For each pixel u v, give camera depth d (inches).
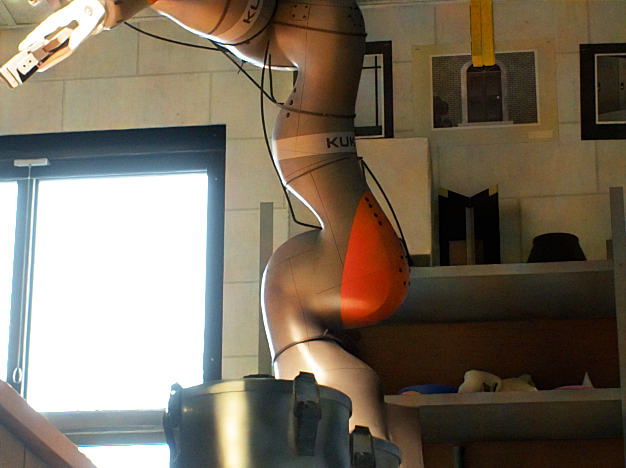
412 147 175.97
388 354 183.54
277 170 117.95
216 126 195.13
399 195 174.42
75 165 196.77
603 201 186.59
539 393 165.34
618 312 166.84
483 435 177.08
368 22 196.85
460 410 167.94
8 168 197.67
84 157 196.24
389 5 196.58
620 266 168.26
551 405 166.16
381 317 117.97
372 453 66.09
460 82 193.01
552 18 194.26
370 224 117.04
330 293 116.60
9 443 89.44
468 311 180.26
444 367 182.34
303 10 117.20
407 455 115.61
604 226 185.67
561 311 180.20
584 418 170.68
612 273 169.14
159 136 195.59
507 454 178.57
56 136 197.14
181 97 196.65
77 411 194.82
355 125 192.87
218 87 196.49
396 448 67.57
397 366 183.00
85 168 196.50
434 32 195.46
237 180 192.53
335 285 116.45
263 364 169.45
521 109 191.09
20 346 197.39
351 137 118.98
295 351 115.83
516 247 186.10
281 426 58.59
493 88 192.30
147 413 193.01
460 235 182.23
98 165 196.43
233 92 196.07
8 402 86.54
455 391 175.02
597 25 193.32
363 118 193.02
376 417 114.41
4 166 197.81
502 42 193.96
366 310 116.97
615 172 187.49
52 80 199.33
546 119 190.35
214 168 193.85
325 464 59.02
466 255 182.08
